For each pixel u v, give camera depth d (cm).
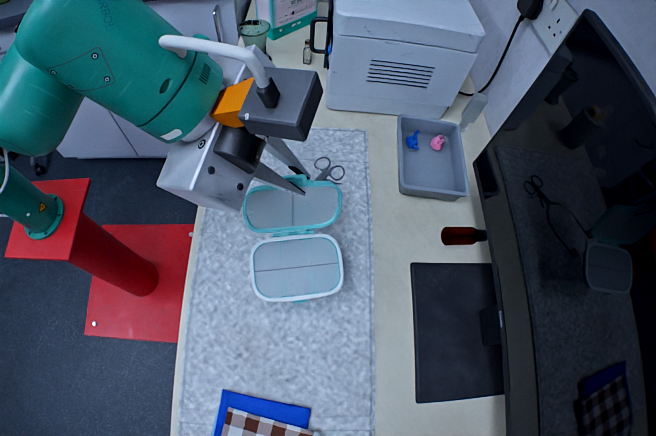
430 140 65.2
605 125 22.7
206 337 47.4
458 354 47.3
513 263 37.3
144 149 132.7
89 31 14.2
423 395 44.6
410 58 53.2
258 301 50.3
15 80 16.4
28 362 105.5
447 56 51.9
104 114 110.4
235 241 54.1
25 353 106.9
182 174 23.8
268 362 46.5
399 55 52.8
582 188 26.0
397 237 56.3
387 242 55.9
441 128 63.8
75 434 96.6
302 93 19.2
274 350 47.3
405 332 49.7
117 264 93.7
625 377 18.6
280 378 45.7
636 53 28.5
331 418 43.6
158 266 126.7
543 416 27.4
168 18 76.1
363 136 64.5
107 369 109.0
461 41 48.6
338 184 59.5
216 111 22.4
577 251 26.4
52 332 112.2
